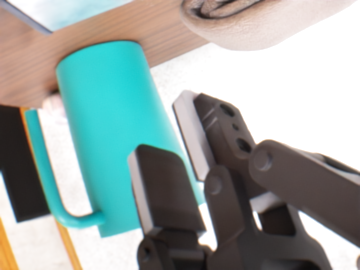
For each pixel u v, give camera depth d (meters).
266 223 0.124
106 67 0.409
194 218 0.144
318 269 0.109
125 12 0.384
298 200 0.097
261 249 0.100
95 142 0.380
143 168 0.149
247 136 0.140
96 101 0.393
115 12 0.375
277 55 0.570
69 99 0.403
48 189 0.337
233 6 0.390
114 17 0.384
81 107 0.394
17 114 0.776
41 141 0.354
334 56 0.559
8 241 2.101
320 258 0.112
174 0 0.403
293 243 0.110
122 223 0.353
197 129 0.138
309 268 0.110
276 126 0.545
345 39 0.563
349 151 0.524
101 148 0.377
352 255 0.486
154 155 0.160
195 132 0.136
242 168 0.120
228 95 0.565
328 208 0.090
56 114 0.479
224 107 0.150
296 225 0.117
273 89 0.559
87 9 0.287
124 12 0.383
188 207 0.147
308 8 0.446
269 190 0.104
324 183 0.094
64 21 0.288
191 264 0.130
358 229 0.083
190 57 0.586
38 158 0.347
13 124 0.771
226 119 0.141
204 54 0.585
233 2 0.390
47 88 0.481
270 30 0.439
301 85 0.555
